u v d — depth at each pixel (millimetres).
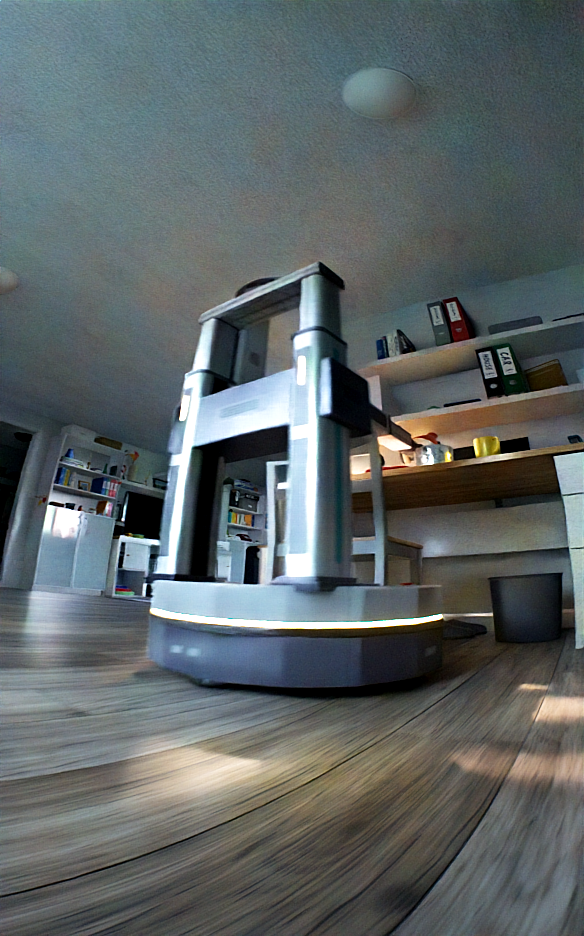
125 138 1427
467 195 1718
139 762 333
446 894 118
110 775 291
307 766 350
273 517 1502
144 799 251
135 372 3583
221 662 664
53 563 3887
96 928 79
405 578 1954
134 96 1208
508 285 2299
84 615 1932
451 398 2223
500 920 84
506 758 332
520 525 1712
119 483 4788
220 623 699
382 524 1317
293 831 212
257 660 653
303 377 909
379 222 1953
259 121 1373
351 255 2211
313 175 1672
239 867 159
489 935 72
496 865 142
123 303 2653
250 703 611
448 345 2047
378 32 914
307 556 731
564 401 1730
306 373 908
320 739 439
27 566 3822
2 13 688
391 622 716
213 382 1170
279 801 266
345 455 875
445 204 1792
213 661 668
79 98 1183
